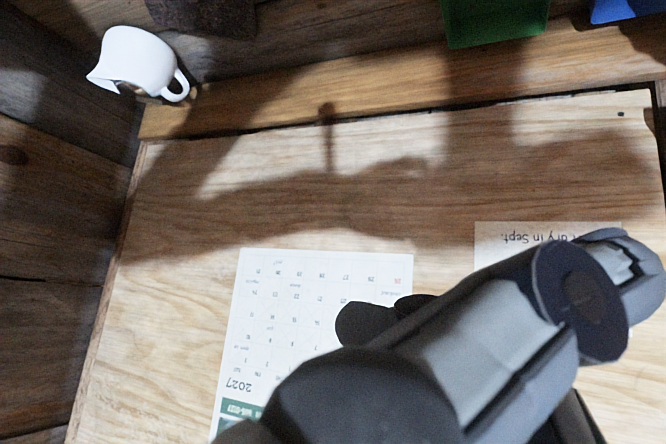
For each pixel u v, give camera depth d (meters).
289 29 0.561
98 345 0.677
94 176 0.707
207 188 0.659
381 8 0.504
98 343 0.679
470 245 0.456
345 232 0.528
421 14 0.507
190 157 0.699
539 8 0.462
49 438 0.631
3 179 0.577
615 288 0.052
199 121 0.706
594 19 0.431
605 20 0.427
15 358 0.590
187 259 0.632
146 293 0.649
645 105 0.422
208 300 0.591
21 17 0.605
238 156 0.650
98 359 0.651
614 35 0.449
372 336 0.090
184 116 0.727
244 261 0.583
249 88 0.676
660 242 0.382
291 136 0.615
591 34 0.460
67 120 0.667
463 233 0.463
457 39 0.497
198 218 0.648
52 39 0.647
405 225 0.496
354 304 0.097
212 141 0.687
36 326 0.616
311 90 0.616
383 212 0.513
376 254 0.500
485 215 0.458
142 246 0.685
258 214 0.598
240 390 0.525
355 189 0.540
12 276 0.591
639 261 0.059
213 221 0.632
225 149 0.668
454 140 0.501
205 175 0.670
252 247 0.585
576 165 0.433
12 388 0.587
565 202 0.427
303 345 0.506
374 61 0.581
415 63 0.550
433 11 0.500
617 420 0.358
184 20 0.538
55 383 0.644
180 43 0.620
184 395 0.561
